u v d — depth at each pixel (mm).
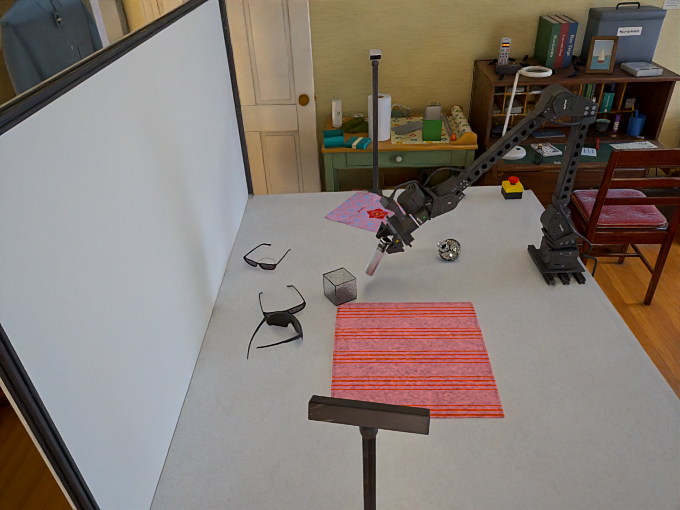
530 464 1111
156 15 2862
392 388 1300
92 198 871
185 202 1369
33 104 689
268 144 3209
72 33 1697
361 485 1087
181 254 1322
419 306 1566
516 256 1774
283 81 2984
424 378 1323
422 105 3231
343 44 3052
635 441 1146
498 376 1323
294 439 1191
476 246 1837
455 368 1347
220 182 1755
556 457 1122
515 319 1503
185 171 1378
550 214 1585
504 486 1071
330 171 2897
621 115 2934
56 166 766
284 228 2005
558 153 2646
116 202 961
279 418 1243
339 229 1980
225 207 1814
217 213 1700
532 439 1163
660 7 2864
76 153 824
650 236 2554
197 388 1335
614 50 2607
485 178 2938
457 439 1171
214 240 1650
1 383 633
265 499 1071
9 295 651
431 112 3085
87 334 839
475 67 3048
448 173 3479
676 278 2952
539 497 1048
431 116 3099
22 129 689
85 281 839
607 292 2874
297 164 3273
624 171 2875
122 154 994
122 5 2979
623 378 1299
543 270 1654
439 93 3185
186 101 1408
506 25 2953
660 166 2521
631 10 2662
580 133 1442
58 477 744
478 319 1510
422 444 1164
